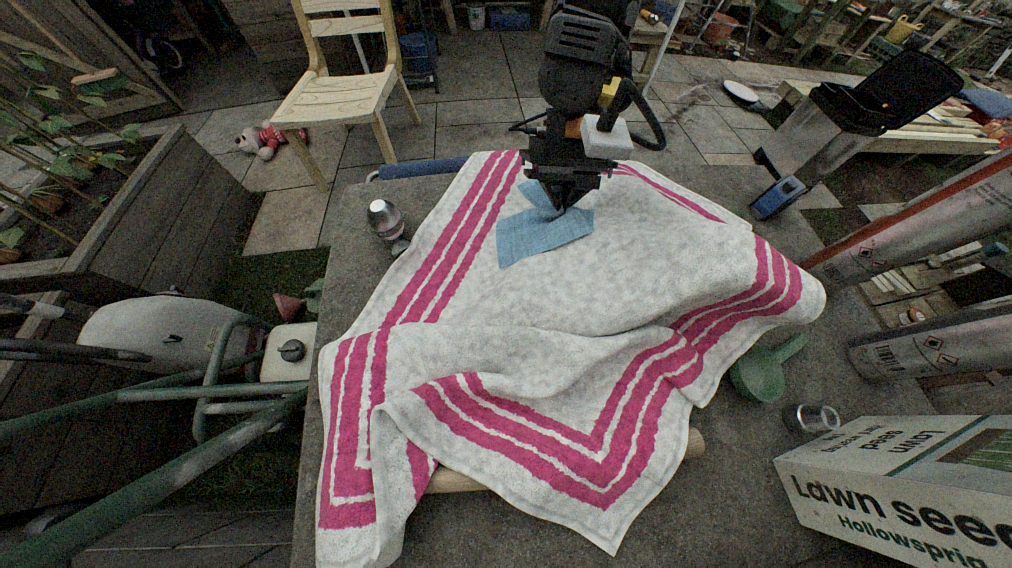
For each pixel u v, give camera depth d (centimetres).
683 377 27.7
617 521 22.7
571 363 24.6
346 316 32.0
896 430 21.6
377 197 40.9
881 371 27.7
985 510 11.8
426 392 23.6
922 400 28.4
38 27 109.5
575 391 28.6
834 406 28.2
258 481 79.0
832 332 32.8
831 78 258.4
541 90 23.2
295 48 162.5
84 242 67.5
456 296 33.3
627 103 27.8
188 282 96.8
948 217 21.5
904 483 15.2
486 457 22.9
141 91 156.4
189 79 204.1
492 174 43.2
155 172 86.1
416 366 26.1
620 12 22.7
